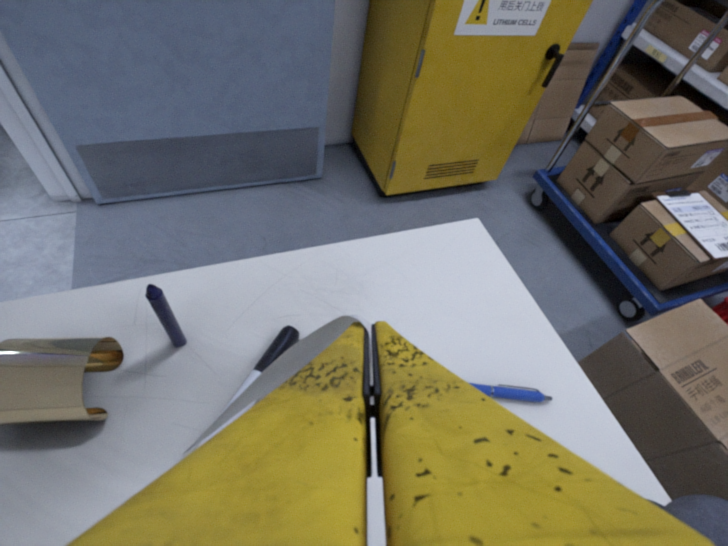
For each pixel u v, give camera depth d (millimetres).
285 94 1317
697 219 1344
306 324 366
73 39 1001
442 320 393
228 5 1058
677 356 1077
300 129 1445
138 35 1042
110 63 1071
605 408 363
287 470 52
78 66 1051
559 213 1794
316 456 55
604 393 1214
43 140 1202
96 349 308
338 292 393
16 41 965
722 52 1545
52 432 283
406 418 64
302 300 381
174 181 1436
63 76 1057
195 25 1069
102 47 1036
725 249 1268
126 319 342
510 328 400
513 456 53
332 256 419
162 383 315
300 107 1375
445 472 51
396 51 1271
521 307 418
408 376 81
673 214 1342
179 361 327
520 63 1287
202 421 303
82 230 1337
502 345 386
